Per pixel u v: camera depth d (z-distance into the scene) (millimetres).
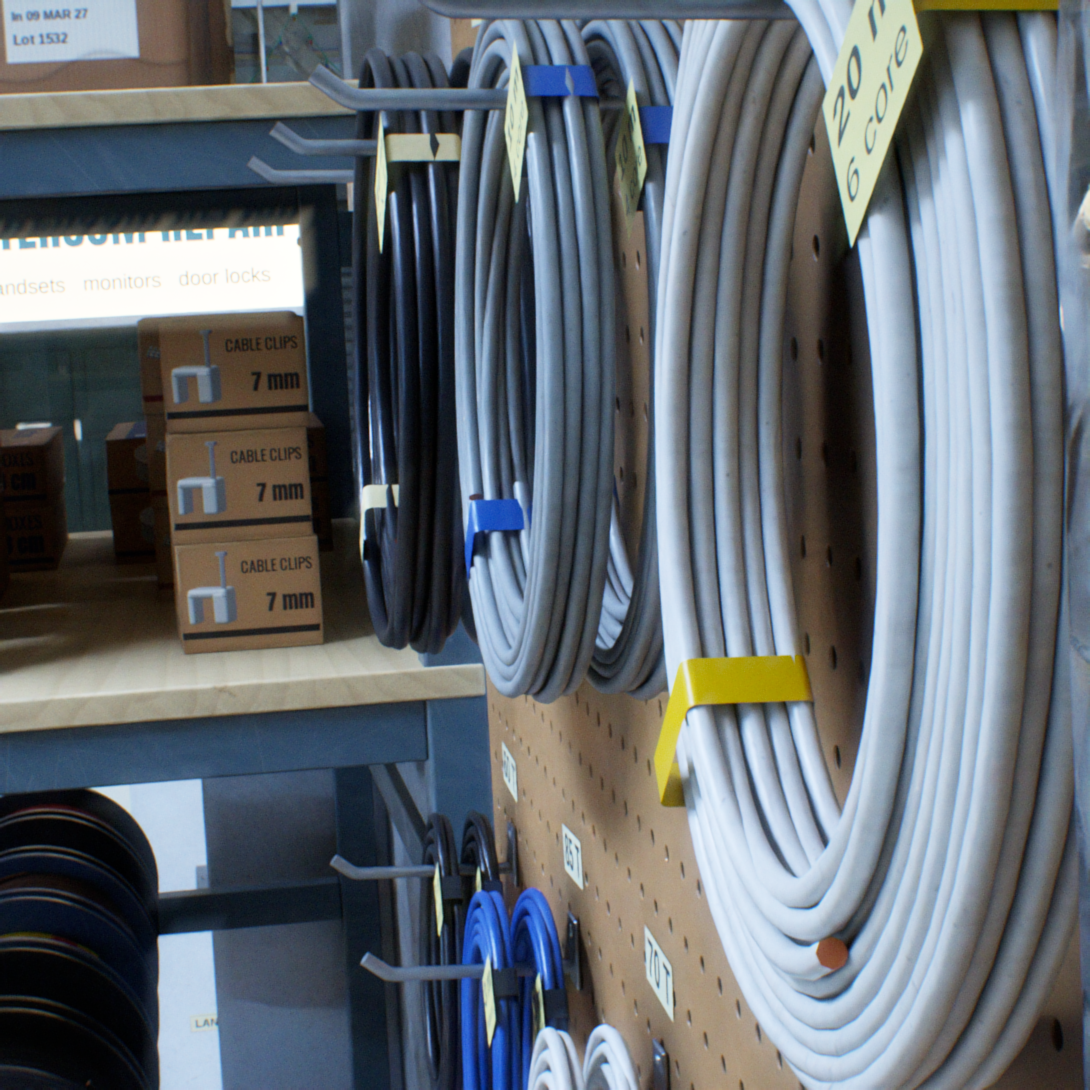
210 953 4098
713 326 562
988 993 402
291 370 1458
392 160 843
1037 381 359
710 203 547
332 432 2260
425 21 1590
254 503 1462
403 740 1376
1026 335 358
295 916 2301
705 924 787
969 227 368
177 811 4158
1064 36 373
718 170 541
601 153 627
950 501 379
